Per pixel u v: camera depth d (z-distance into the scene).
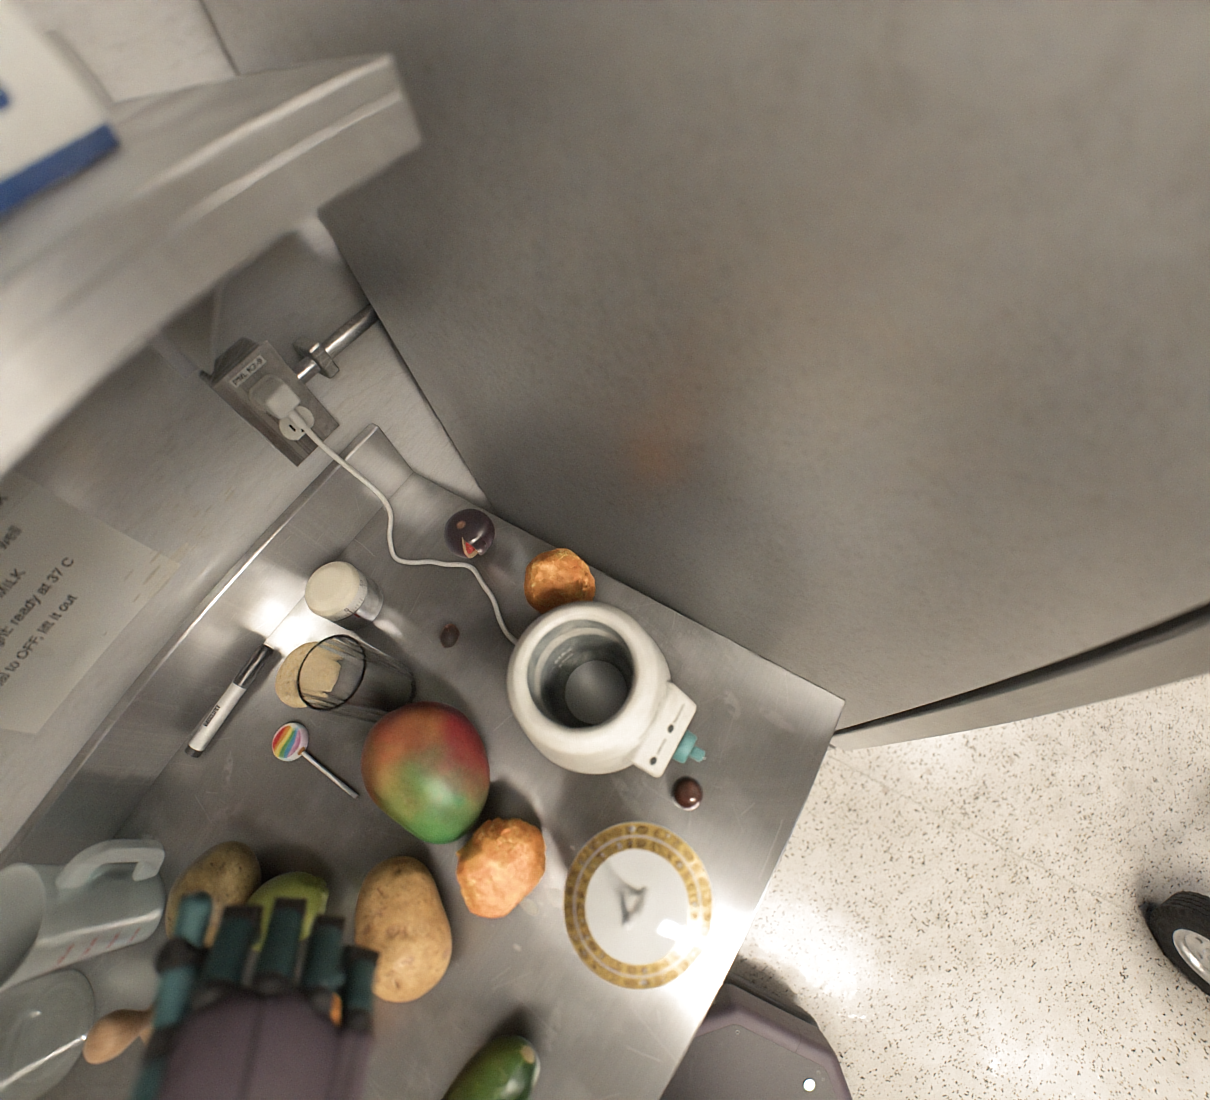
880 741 0.644
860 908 0.985
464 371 0.425
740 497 0.351
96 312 0.098
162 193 0.099
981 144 0.120
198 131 0.116
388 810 0.337
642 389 0.311
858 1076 0.817
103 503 0.323
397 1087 0.293
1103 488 0.181
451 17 0.167
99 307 0.098
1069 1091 0.738
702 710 0.415
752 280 0.205
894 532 0.286
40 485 0.280
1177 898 0.796
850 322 0.195
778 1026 0.729
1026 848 0.988
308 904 0.330
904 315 0.179
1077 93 0.097
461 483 0.720
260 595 0.466
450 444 0.660
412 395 0.562
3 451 0.092
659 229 0.208
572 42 0.157
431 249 0.306
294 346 0.404
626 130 0.177
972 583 0.280
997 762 1.094
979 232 0.140
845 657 0.476
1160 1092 0.721
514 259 0.274
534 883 0.326
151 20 0.220
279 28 0.206
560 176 0.211
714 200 0.184
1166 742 1.037
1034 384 0.168
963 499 0.234
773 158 0.158
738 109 0.150
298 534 0.478
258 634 0.482
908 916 0.962
